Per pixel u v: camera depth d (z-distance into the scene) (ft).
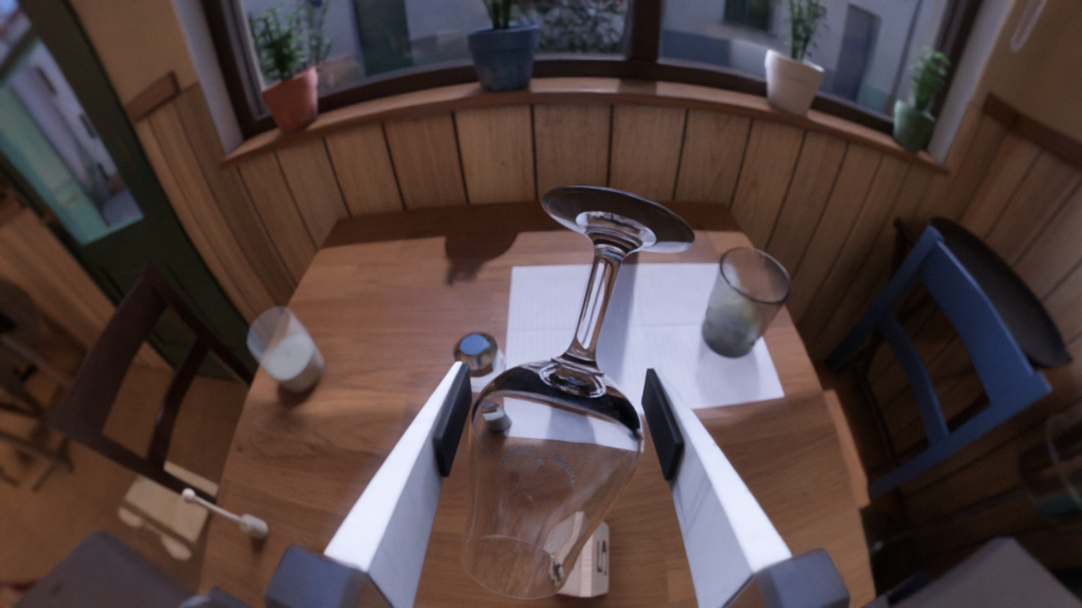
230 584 0.613
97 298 2.466
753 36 14.220
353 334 1.352
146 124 1.227
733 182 1.981
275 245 2.217
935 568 1.617
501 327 1.366
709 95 1.584
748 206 2.102
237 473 0.901
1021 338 0.943
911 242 1.631
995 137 1.248
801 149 1.766
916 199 1.875
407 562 0.166
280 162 1.743
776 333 1.303
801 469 0.925
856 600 0.573
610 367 1.236
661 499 0.925
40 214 1.304
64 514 1.667
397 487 0.176
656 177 1.984
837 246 2.309
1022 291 1.208
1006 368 0.750
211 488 2.743
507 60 1.402
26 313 2.055
